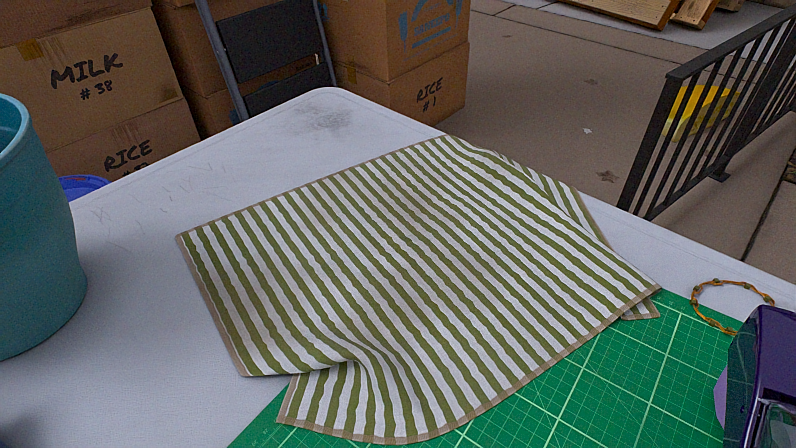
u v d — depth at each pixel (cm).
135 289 43.2
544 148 191.1
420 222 49.1
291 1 160.5
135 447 32.6
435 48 182.9
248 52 154.8
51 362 37.7
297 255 45.9
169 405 34.9
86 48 135.7
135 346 38.7
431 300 41.2
